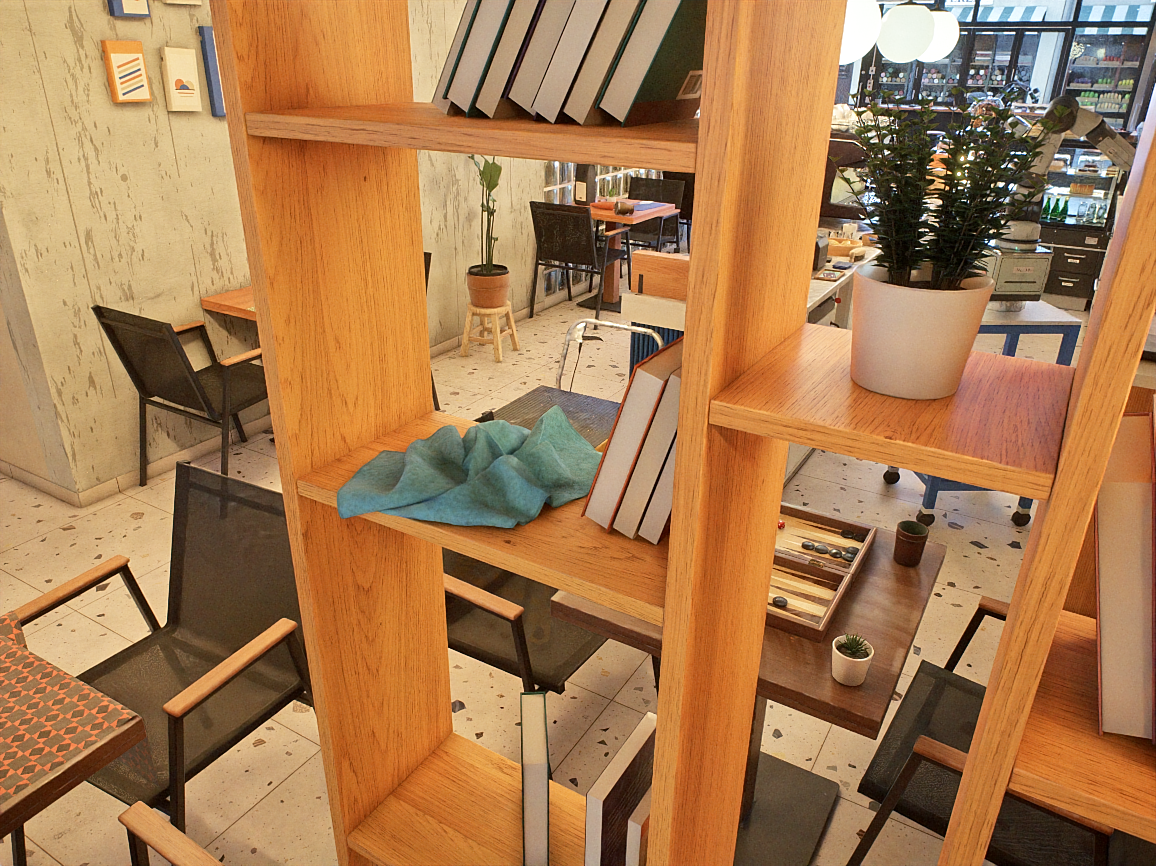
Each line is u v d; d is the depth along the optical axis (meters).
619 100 0.665
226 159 3.806
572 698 2.574
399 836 1.174
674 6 0.618
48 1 3.045
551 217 5.804
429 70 4.780
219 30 0.754
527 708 1.133
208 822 2.148
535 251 6.128
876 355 0.632
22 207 3.127
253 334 4.154
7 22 2.950
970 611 3.001
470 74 0.731
